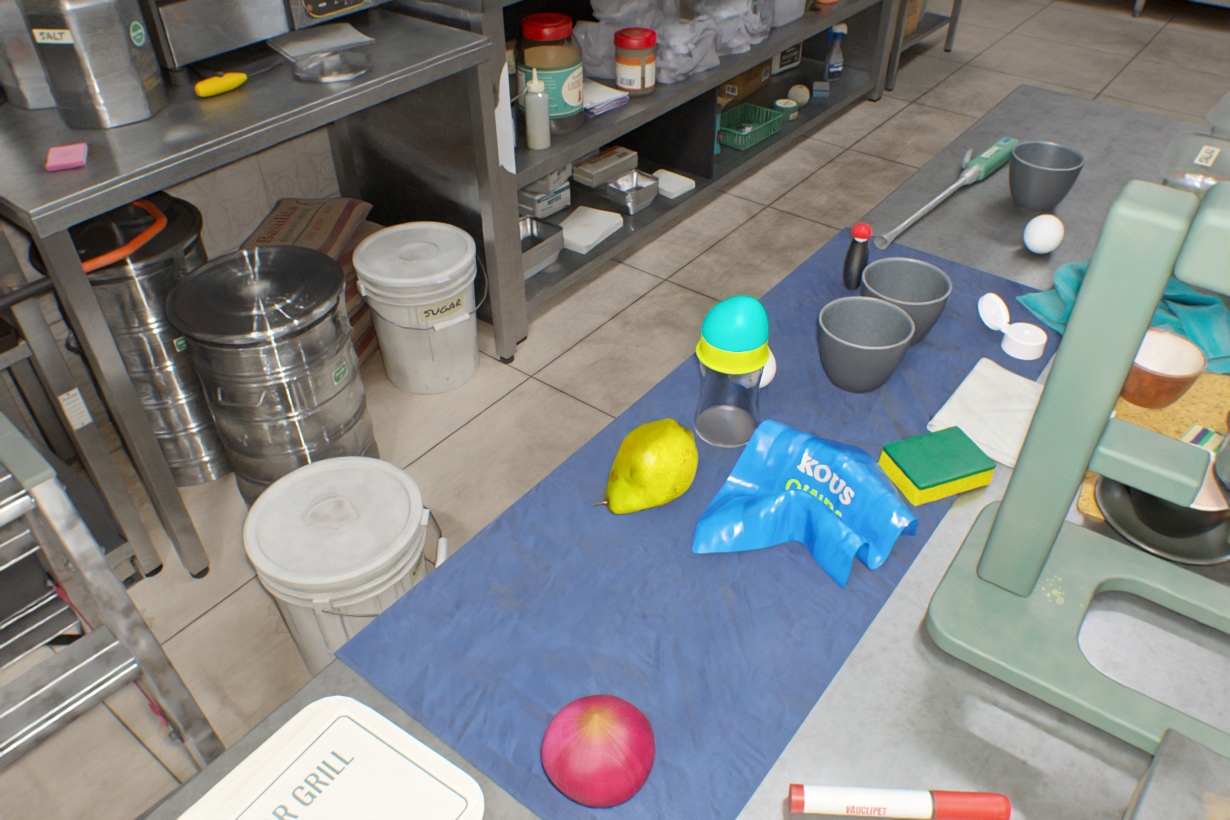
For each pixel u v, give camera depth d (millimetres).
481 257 2354
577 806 577
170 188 2103
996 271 1079
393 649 670
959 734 615
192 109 1608
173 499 1723
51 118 1586
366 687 647
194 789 587
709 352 780
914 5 3944
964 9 4864
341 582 1412
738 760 601
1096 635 677
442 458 2137
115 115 1537
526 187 2781
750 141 3222
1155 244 489
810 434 784
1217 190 481
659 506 781
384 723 589
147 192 1445
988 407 874
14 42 1543
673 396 897
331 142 2385
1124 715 600
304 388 1725
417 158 2307
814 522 714
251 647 1729
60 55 1465
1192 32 4585
